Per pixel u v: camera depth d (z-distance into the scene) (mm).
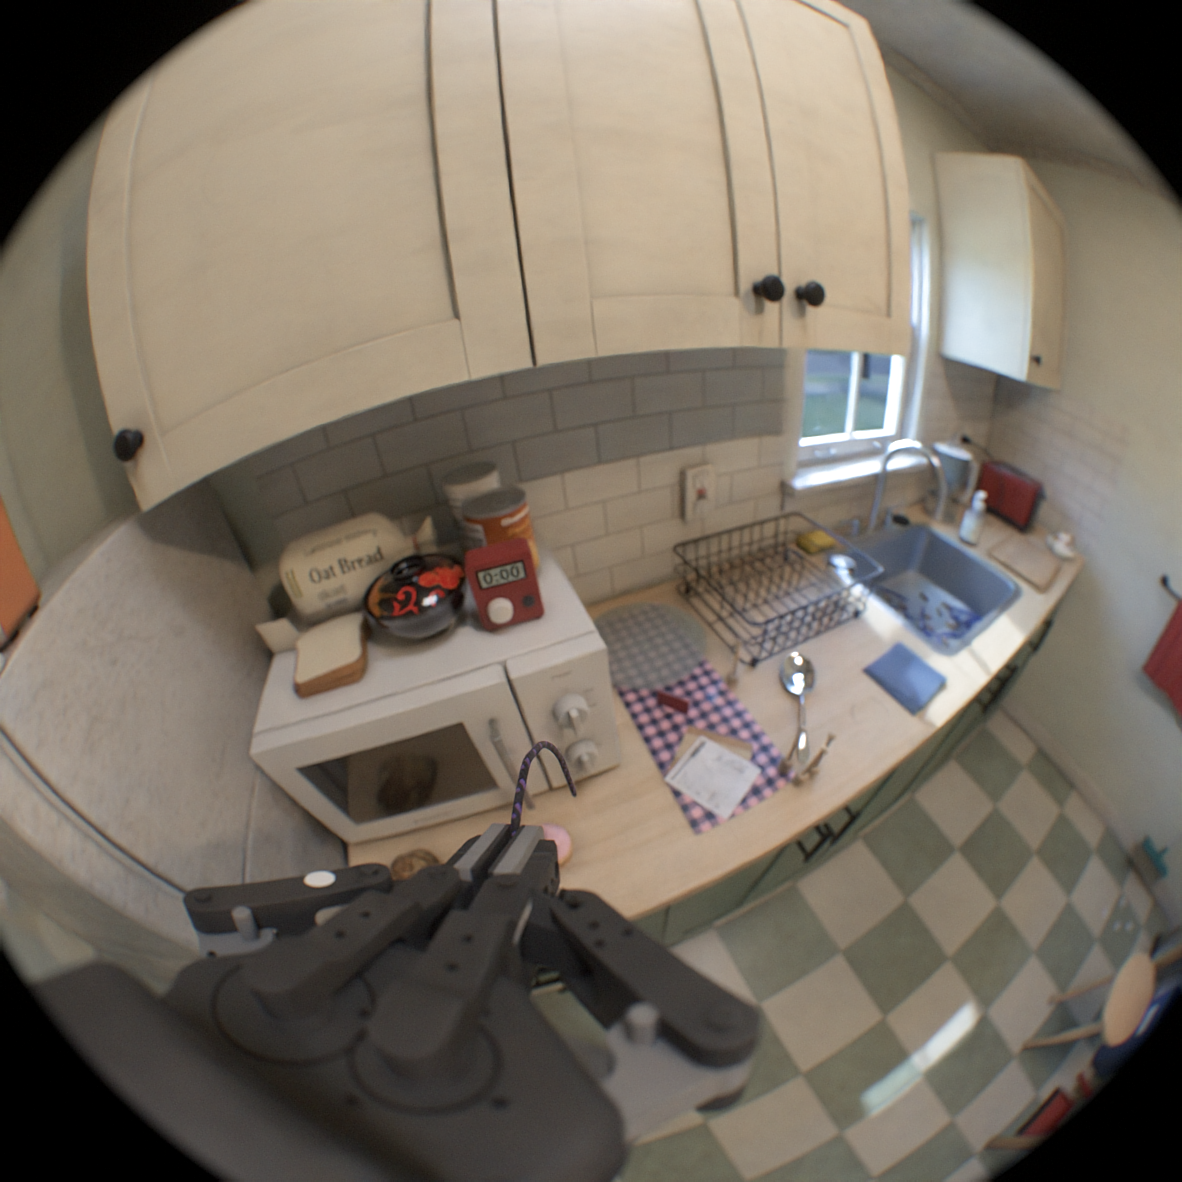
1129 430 586
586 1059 728
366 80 129
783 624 811
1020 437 1094
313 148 161
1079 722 1009
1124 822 661
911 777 997
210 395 252
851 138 274
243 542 590
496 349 342
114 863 135
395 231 249
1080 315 591
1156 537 577
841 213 349
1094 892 582
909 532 1102
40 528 304
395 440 622
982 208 488
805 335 435
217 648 433
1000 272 571
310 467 582
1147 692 652
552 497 788
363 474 629
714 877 469
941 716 596
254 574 628
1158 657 576
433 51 127
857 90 214
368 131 173
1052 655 1155
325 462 590
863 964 838
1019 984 508
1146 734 635
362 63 111
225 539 507
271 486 566
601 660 473
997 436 1202
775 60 185
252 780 419
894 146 276
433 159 217
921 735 578
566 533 841
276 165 154
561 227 292
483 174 238
